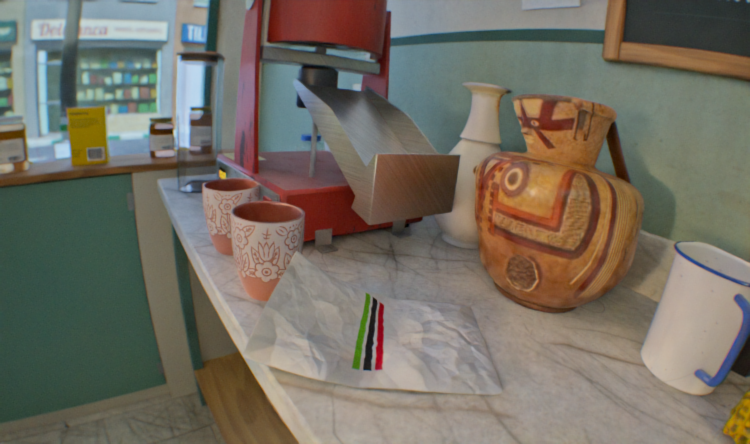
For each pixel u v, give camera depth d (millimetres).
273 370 293
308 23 520
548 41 570
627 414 259
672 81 421
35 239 735
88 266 853
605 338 376
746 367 289
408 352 326
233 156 737
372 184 441
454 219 586
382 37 611
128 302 960
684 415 249
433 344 340
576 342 368
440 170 508
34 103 7612
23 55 6952
